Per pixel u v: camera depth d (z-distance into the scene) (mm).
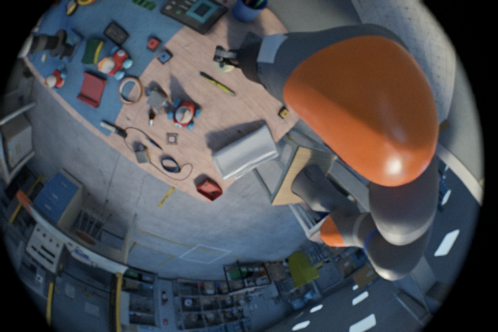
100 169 1101
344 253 5991
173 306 2665
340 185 1323
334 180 1439
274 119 503
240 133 503
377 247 196
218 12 233
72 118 692
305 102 101
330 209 619
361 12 78
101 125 322
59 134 668
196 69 347
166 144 452
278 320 4313
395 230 91
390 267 121
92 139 910
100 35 156
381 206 119
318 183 668
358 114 58
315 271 3711
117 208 1444
